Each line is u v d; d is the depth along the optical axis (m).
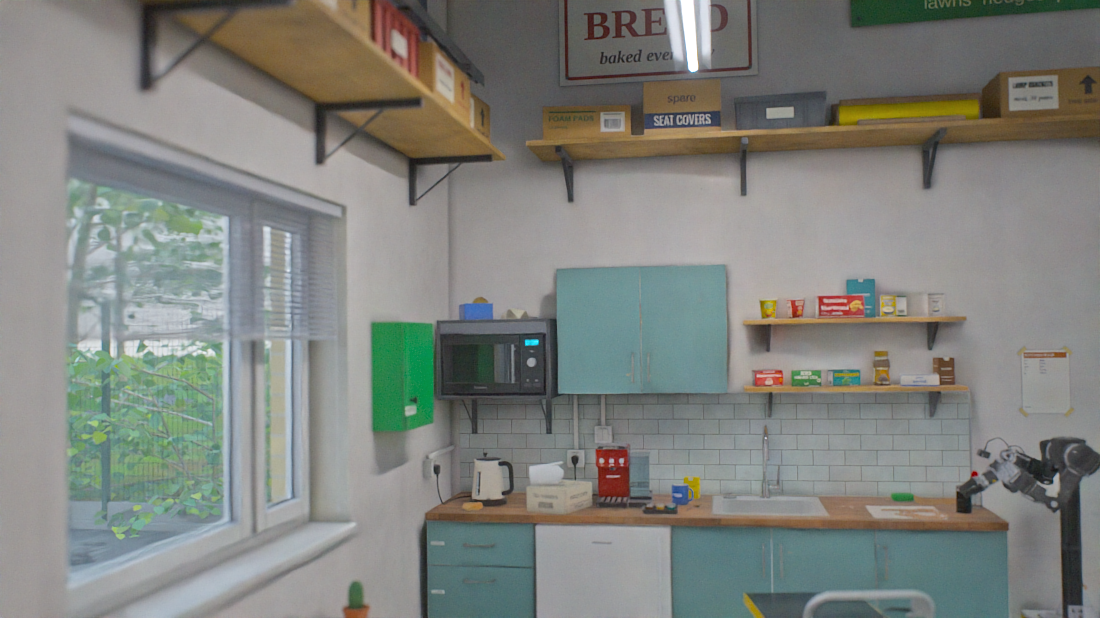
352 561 3.629
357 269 3.737
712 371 4.447
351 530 3.546
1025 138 4.503
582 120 4.564
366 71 2.970
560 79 4.930
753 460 4.720
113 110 2.232
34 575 1.944
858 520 4.041
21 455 1.915
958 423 4.562
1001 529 3.944
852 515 4.148
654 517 4.187
